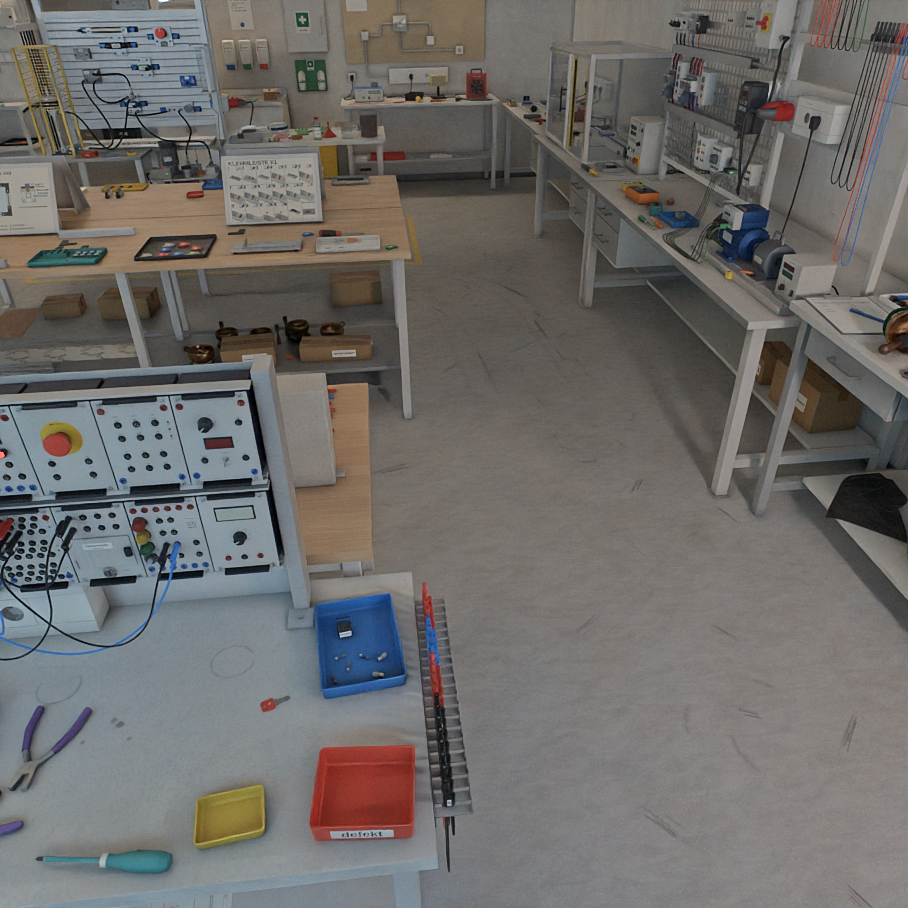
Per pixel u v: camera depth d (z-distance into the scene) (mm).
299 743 1182
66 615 1363
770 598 2548
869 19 3050
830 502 2713
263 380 1153
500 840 1845
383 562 2734
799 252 3240
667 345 4312
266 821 1072
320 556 1487
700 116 3723
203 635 1381
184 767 1148
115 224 3557
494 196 7341
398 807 1085
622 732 2104
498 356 4218
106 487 1195
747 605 2521
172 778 1133
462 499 3060
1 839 1055
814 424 3098
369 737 1189
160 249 3200
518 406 3720
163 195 4036
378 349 3805
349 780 1122
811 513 2947
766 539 2815
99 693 1271
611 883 1753
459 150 7839
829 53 3328
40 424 1120
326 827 1023
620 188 4271
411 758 1144
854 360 2219
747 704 2179
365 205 3795
